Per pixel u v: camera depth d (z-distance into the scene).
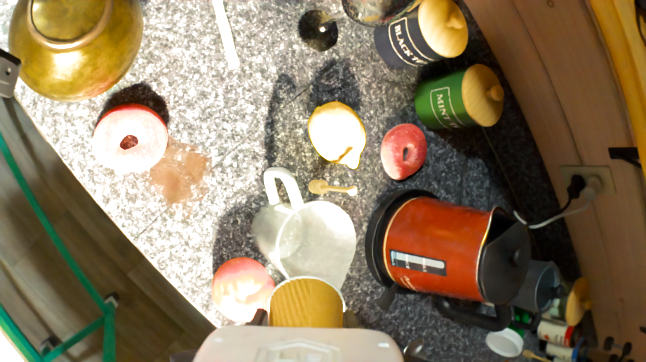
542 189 0.752
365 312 0.653
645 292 0.693
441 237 0.532
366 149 0.642
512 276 0.492
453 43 0.559
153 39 0.483
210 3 0.516
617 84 0.491
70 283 1.194
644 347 0.793
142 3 0.472
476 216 0.514
